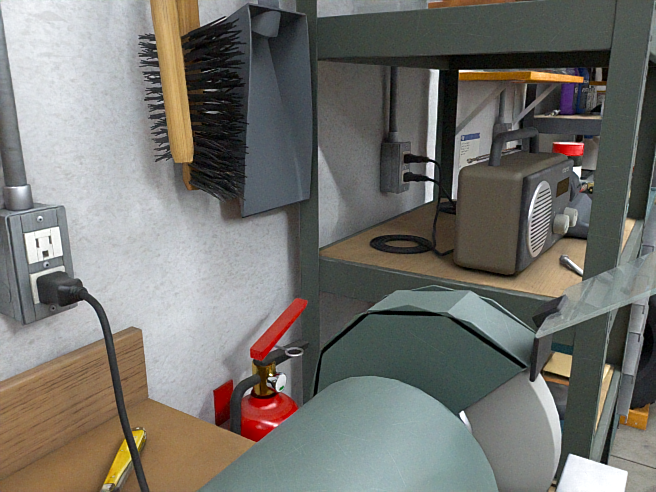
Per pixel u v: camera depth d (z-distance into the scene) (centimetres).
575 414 73.3
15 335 56.2
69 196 59.0
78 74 58.0
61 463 56.0
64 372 57.6
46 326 58.9
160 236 70.3
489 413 33.6
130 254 66.8
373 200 118.3
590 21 62.4
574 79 179.2
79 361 58.9
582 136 310.4
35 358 58.4
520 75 133.2
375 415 26.6
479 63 126.3
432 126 139.7
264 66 80.9
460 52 70.7
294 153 85.4
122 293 66.6
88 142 60.0
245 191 73.4
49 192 57.1
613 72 62.2
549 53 118.3
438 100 131.3
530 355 31.6
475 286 77.0
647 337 221.6
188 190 73.3
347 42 78.6
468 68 127.8
